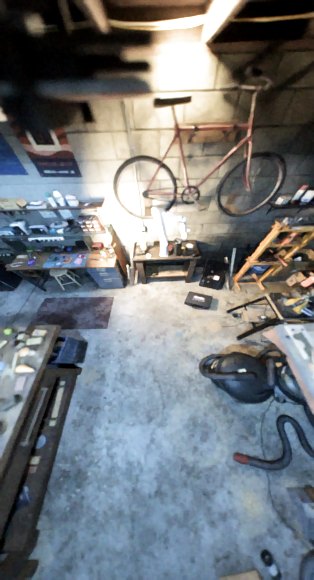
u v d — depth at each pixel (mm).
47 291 2759
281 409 1610
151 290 2716
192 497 1259
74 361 1742
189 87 1090
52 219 2019
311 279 1335
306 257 2660
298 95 1135
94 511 1226
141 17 927
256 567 1061
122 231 2225
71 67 323
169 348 2049
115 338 2157
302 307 1376
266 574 1045
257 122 1256
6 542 1062
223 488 1285
